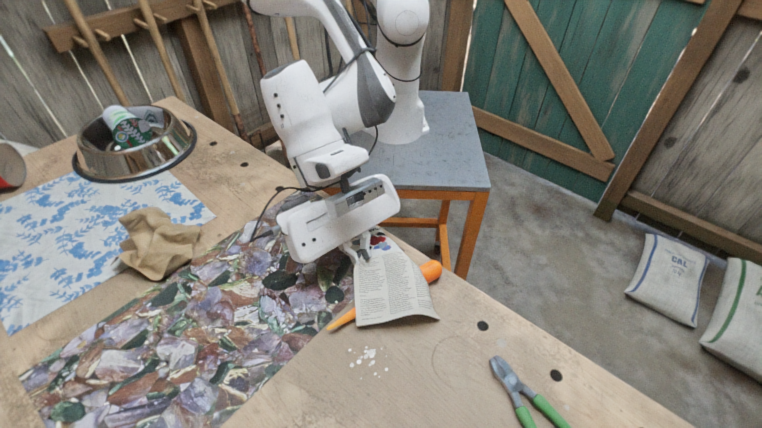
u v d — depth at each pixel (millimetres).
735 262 1699
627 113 1720
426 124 1114
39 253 676
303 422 500
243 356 558
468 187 949
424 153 1035
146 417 499
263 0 595
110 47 1463
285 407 513
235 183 814
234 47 1848
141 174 814
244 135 1895
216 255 681
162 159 833
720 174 1617
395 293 604
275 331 585
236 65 1901
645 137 1651
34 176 816
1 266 655
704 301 1678
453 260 1801
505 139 2209
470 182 958
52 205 753
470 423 504
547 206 2064
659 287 1598
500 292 1686
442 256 1553
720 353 1447
